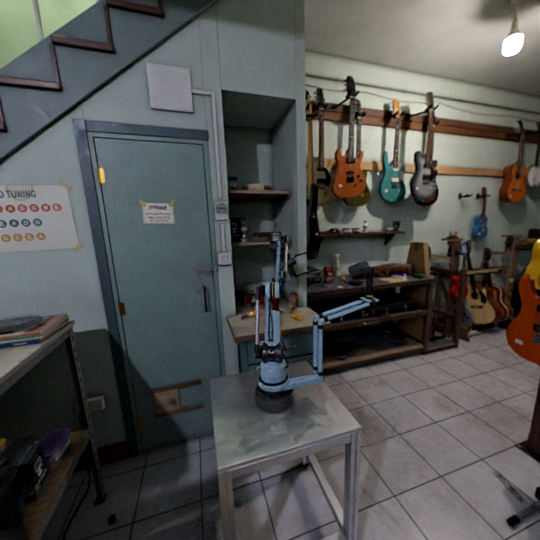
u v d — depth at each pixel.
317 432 0.897
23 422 1.358
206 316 1.557
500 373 2.317
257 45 1.382
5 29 1.692
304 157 1.571
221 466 0.779
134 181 1.317
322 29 2.050
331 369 2.341
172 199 1.385
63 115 1.185
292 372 1.269
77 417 1.435
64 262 1.288
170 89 1.283
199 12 1.263
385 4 1.832
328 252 2.729
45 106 1.144
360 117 2.420
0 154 1.126
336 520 1.097
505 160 3.281
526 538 1.112
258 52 1.389
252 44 1.373
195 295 1.514
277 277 1.094
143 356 1.485
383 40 2.191
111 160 1.271
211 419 1.689
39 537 0.828
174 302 1.484
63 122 1.190
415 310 2.604
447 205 3.118
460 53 2.387
